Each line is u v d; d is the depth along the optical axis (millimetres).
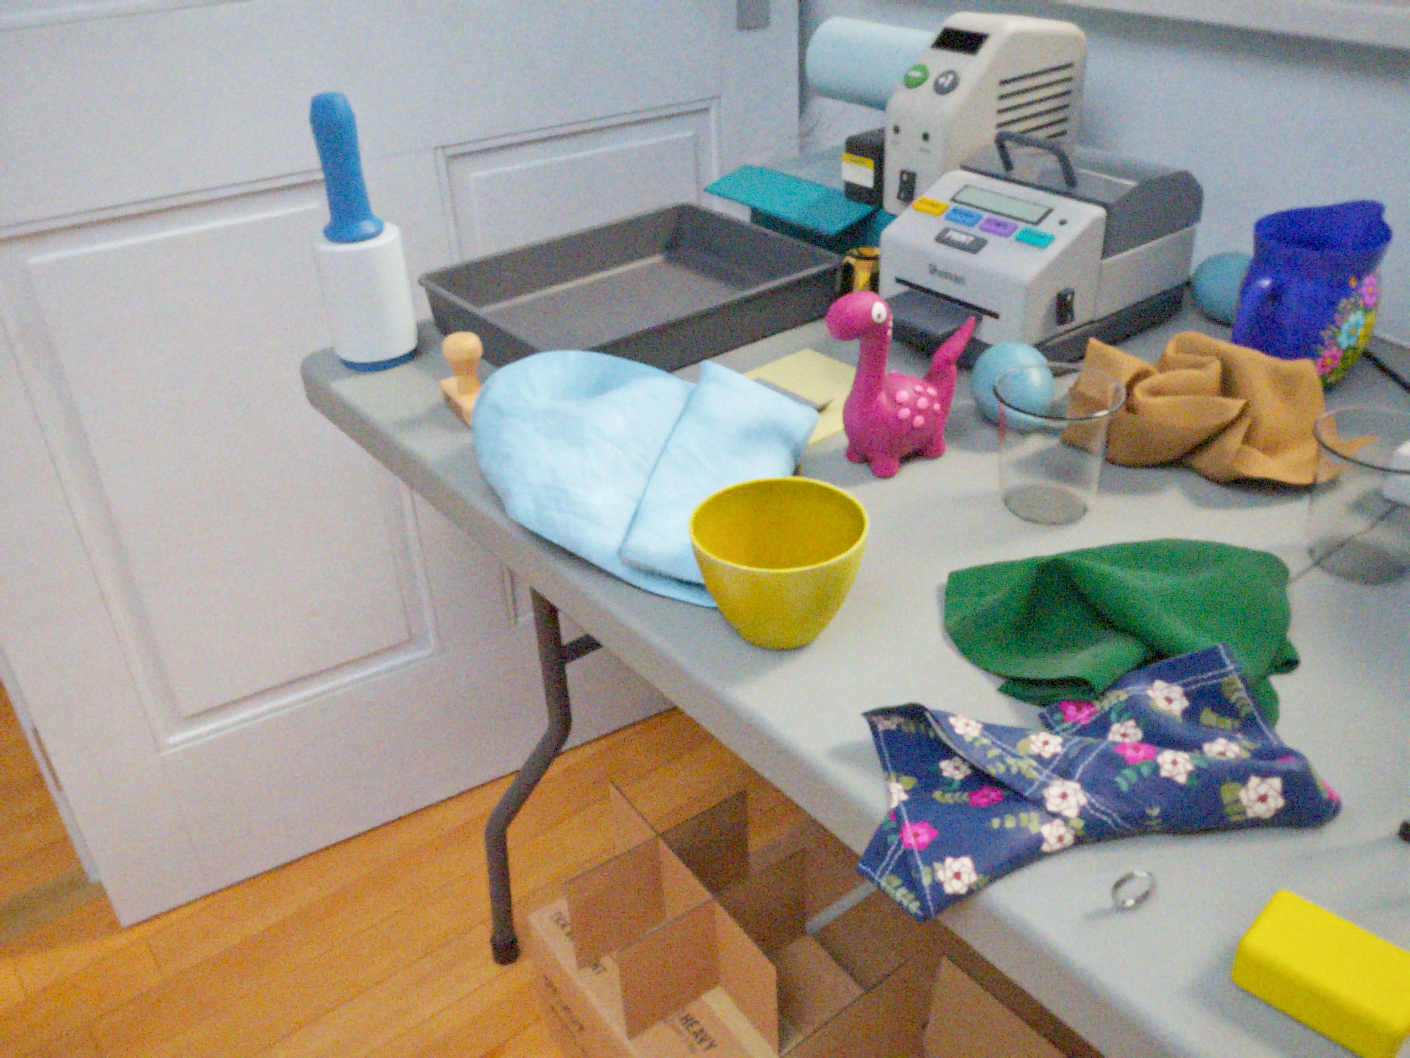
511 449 813
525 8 1283
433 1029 1399
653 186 1450
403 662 1567
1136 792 576
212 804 1516
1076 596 711
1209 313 1068
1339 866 563
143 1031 1412
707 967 1168
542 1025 1397
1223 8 1052
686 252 1275
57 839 1675
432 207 1327
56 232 1164
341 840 1652
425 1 1231
